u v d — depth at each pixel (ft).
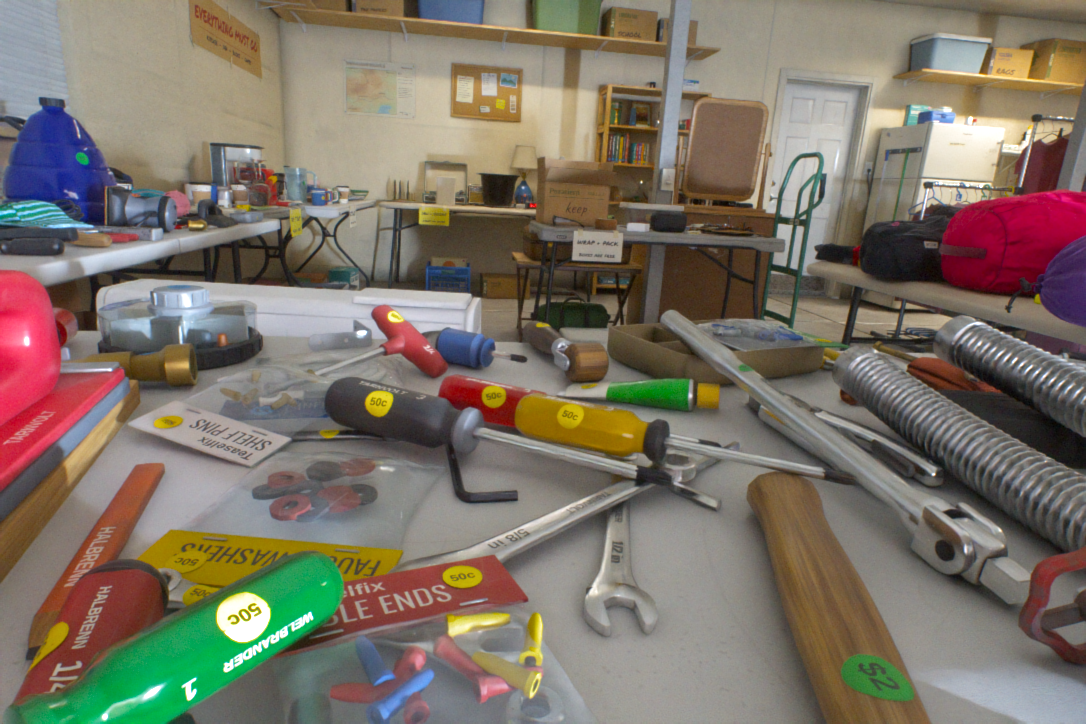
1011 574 0.897
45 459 0.986
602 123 18.876
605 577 0.898
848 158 20.588
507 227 19.413
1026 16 19.592
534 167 18.206
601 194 10.364
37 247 3.645
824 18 18.962
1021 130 20.703
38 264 3.377
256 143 15.451
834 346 2.005
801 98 19.891
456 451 1.333
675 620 0.842
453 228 19.214
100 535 0.910
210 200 6.332
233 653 0.582
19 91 7.376
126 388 1.357
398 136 18.319
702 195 12.303
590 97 18.710
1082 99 12.473
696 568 0.963
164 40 10.605
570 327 12.884
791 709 0.705
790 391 1.907
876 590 0.935
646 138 19.234
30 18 7.523
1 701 0.653
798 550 0.881
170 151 10.913
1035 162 13.972
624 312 16.569
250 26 14.833
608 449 1.234
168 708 0.534
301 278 15.739
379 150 18.355
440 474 1.223
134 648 0.535
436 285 17.183
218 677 0.574
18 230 3.747
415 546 0.976
